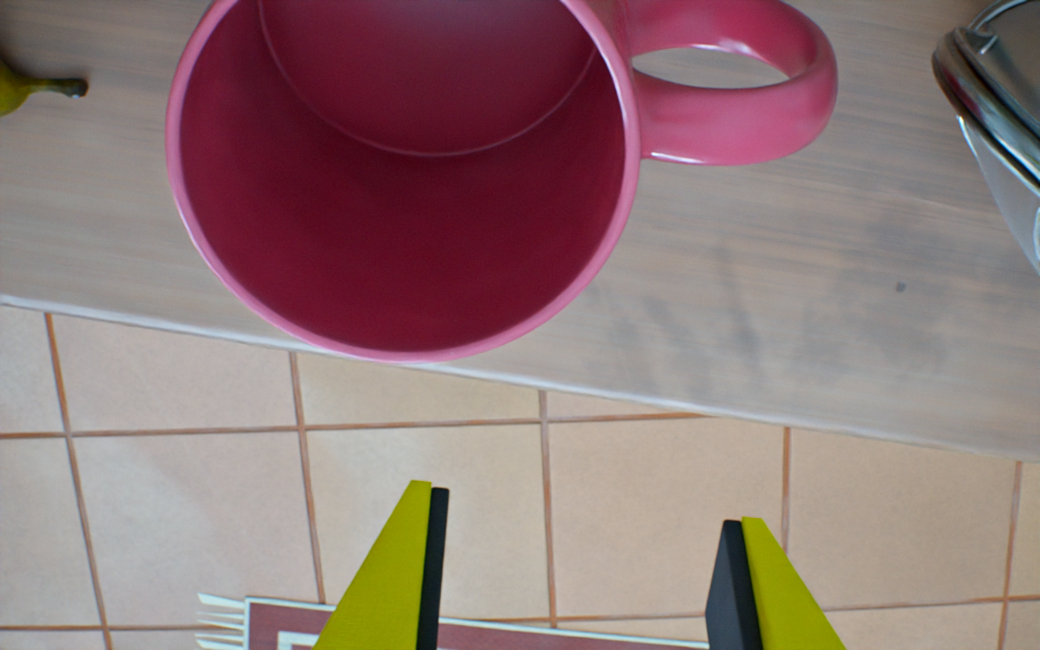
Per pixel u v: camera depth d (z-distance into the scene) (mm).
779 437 1596
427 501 197
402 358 342
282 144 393
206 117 348
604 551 1645
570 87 419
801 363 453
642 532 1637
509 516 1628
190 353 1556
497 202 395
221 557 1645
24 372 1563
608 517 1630
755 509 1628
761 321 448
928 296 445
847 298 445
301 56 414
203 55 333
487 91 418
